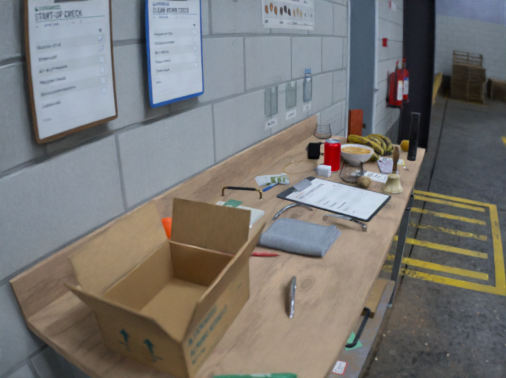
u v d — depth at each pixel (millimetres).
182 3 956
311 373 604
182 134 1119
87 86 753
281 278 872
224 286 640
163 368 598
